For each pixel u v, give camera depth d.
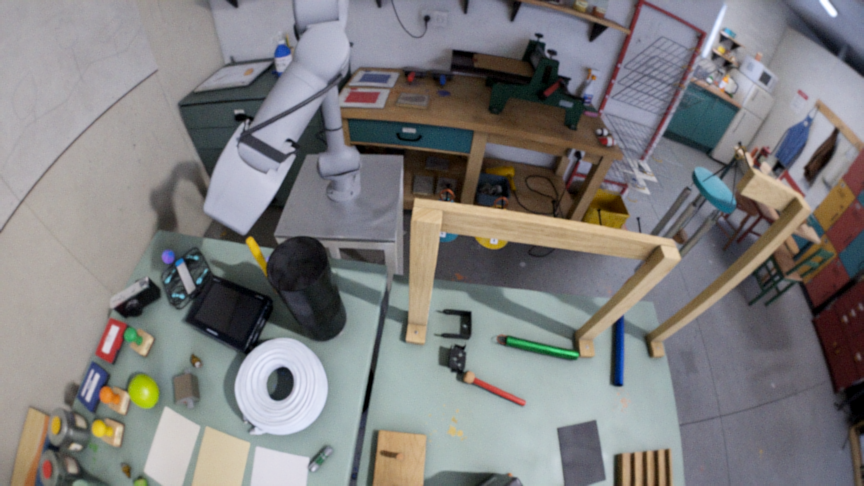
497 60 1.345
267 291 0.622
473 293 0.704
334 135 0.699
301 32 0.320
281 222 0.792
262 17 1.407
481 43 1.483
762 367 1.297
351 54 1.606
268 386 0.500
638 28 1.200
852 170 1.013
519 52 1.486
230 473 0.390
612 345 0.629
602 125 1.433
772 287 1.399
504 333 0.646
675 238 0.453
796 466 0.779
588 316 0.676
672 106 1.442
